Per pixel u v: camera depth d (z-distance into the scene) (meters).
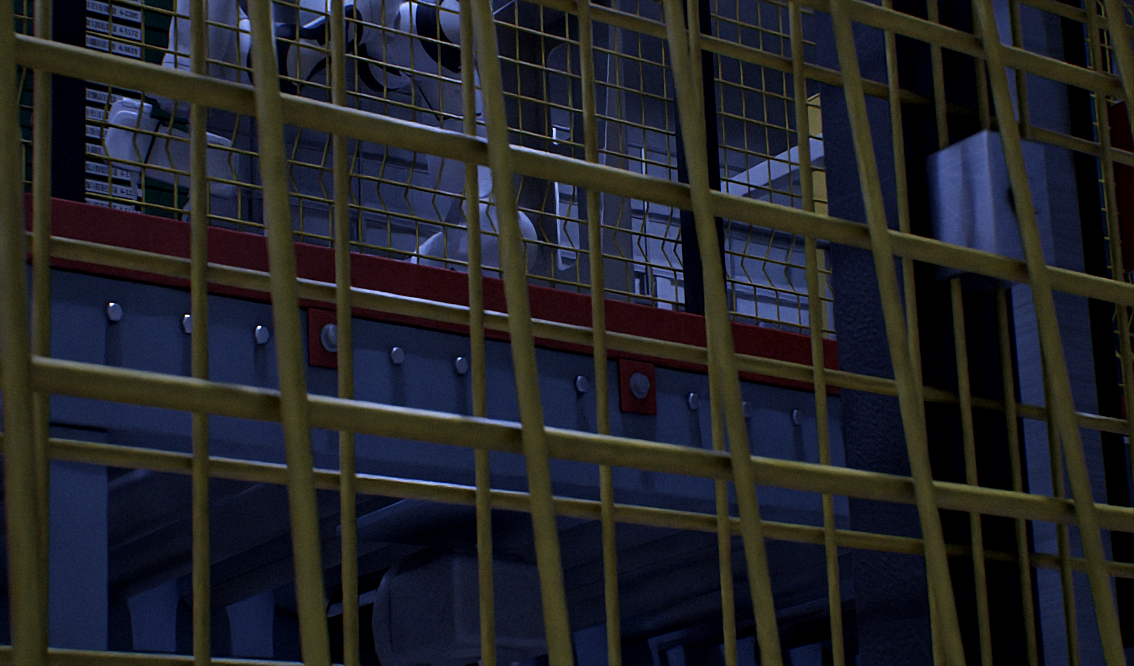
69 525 1.878
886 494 0.471
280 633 3.054
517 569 2.236
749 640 3.550
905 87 0.881
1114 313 4.404
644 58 25.246
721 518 0.767
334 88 0.708
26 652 0.339
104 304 1.933
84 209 1.935
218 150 3.443
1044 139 0.919
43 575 0.615
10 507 0.347
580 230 4.487
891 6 0.869
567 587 3.016
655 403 2.274
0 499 2.317
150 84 0.394
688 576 3.031
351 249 21.694
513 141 4.591
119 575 2.799
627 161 4.390
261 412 0.385
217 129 20.904
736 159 25.782
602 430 0.743
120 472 2.263
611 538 0.735
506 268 0.423
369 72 3.853
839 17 0.505
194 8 0.682
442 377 2.129
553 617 0.401
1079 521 0.499
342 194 0.700
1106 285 0.538
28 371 0.355
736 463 0.441
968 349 0.872
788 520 2.406
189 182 3.438
